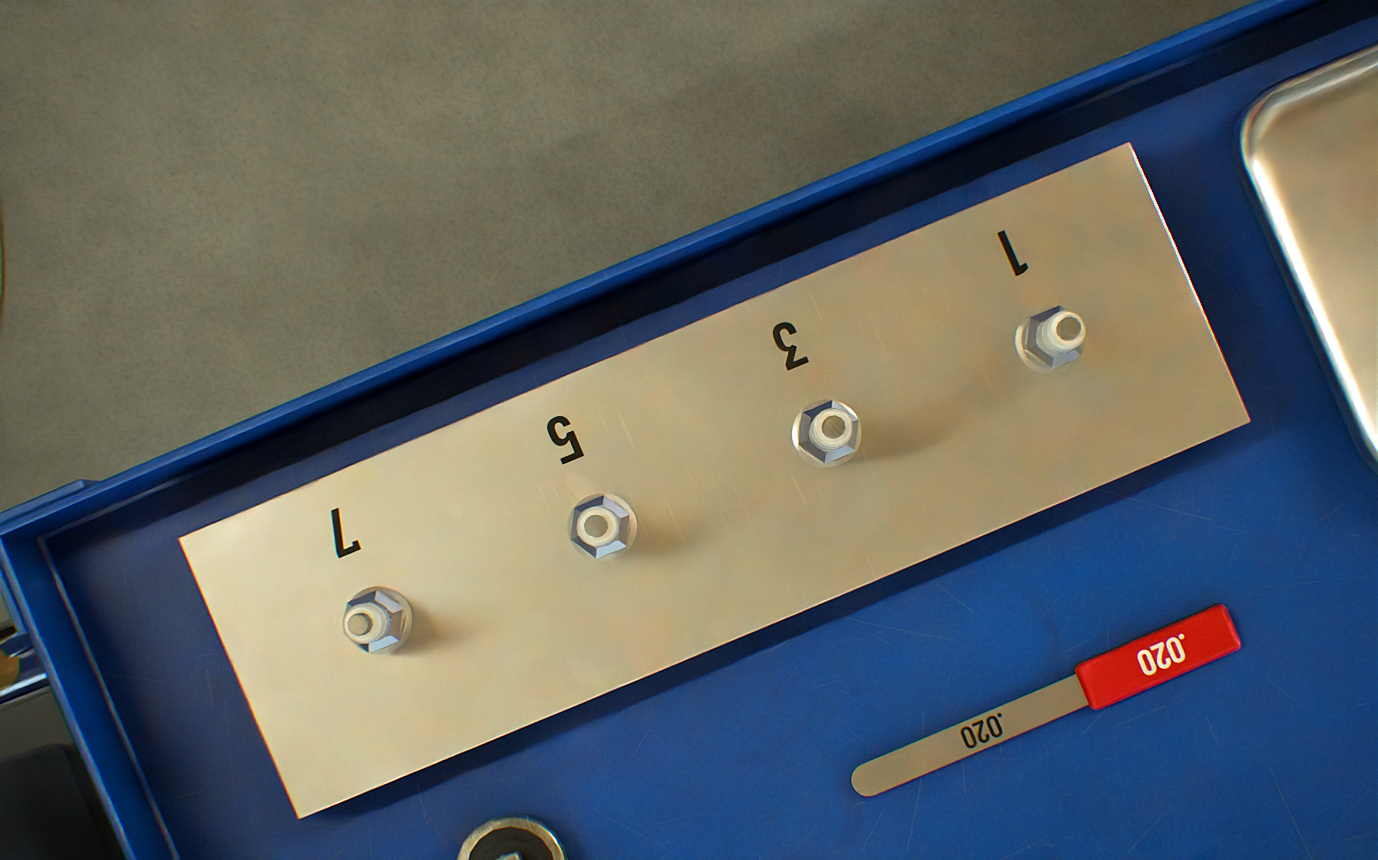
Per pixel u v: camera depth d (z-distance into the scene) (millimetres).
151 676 1012
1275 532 1012
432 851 1010
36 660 978
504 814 1008
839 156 1823
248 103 1825
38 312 1821
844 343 985
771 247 1016
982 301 985
